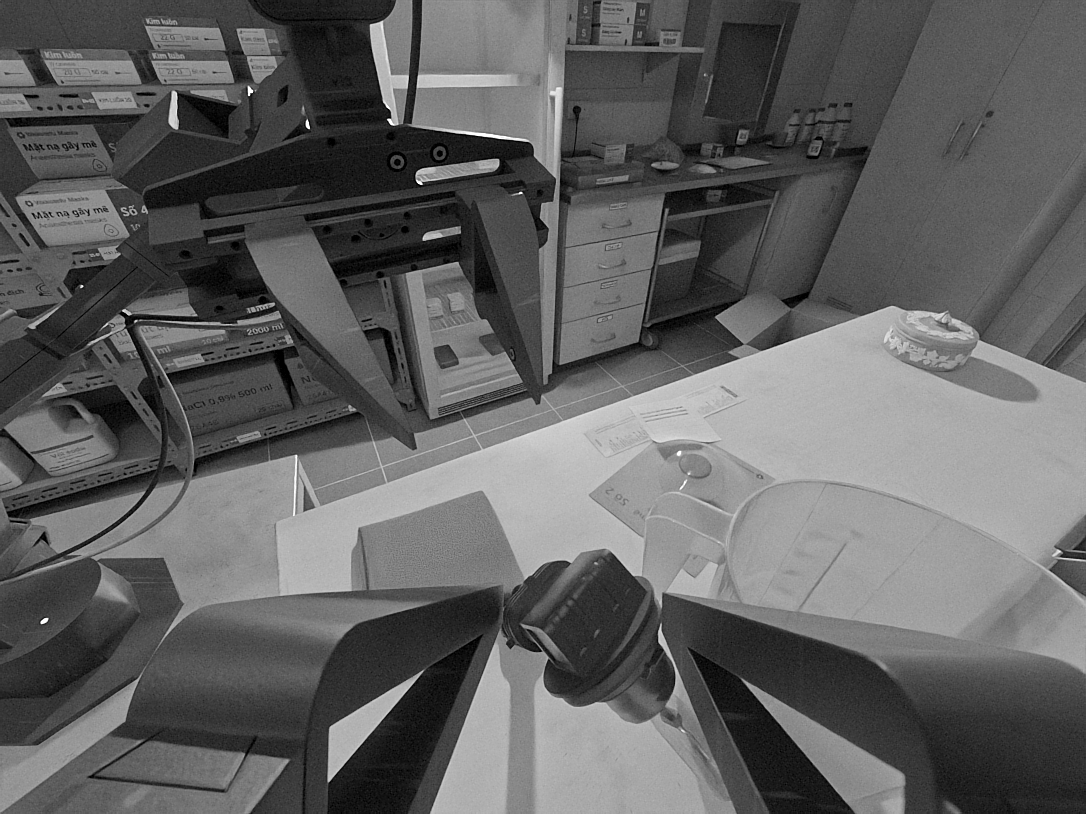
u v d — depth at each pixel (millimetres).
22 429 1408
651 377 2288
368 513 526
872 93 2557
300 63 157
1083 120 1666
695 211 2107
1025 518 532
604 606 91
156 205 151
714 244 2882
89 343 293
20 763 435
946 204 2082
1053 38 1675
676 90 2282
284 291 130
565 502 542
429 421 1997
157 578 578
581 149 2232
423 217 177
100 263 1254
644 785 334
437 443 1887
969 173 1983
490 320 182
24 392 278
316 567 471
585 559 102
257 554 617
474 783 334
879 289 2430
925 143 2088
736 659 73
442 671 89
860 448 623
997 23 1788
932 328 775
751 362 793
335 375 147
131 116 1394
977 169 1957
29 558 464
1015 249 1944
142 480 1707
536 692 381
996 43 1805
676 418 667
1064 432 655
